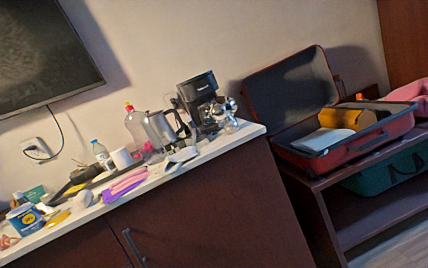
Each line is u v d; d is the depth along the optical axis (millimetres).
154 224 820
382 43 1565
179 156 838
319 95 1464
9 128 1148
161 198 809
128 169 1002
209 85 994
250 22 1330
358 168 1007
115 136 1260
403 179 1330
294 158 1087
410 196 1249
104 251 794
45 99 1092
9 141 1157
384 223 1157
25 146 1157
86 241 774
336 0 1434
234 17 1303
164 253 850
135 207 792
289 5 1369
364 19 1502
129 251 816
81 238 768
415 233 1198
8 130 1148
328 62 1499
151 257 840
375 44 1554
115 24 1170
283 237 969
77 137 1218
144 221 809
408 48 1447
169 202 819
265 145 874
